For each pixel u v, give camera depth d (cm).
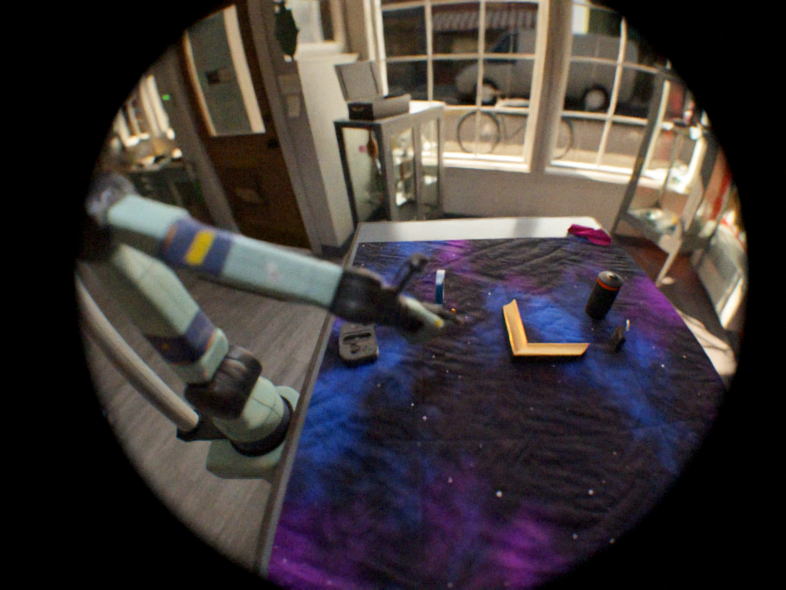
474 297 87.7
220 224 292.8
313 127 194.6
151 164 310.6
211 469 59.3
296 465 53.5
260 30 157.5
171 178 279.8
